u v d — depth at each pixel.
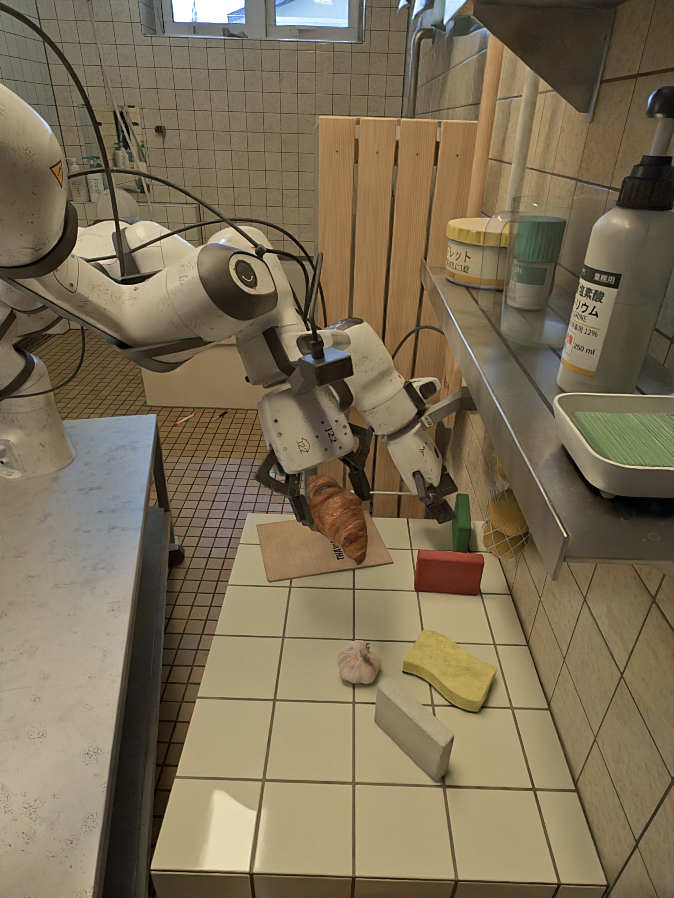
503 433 0.355
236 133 3.284
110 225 0.877
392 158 1.077
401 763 0.639
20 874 0.557
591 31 0.608
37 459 1.163
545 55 0.619
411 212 1.130
